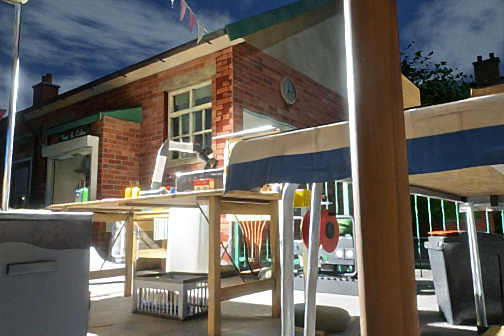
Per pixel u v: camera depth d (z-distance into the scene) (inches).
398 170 10.45
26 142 339.96
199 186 87.30
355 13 11.32
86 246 45.67
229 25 195.32
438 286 92.71
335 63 311.08
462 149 18.53
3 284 38.34
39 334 40.63
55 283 42.43
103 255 221.92
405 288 10.03
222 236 200.31
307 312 27.70
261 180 24.88
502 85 23.12
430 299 117.23
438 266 91.27
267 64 234.95
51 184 258.25
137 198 94.99
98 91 276.63
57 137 260.84
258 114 221.42
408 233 10.37
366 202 10.54
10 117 114.17
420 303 111.61
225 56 211.99
